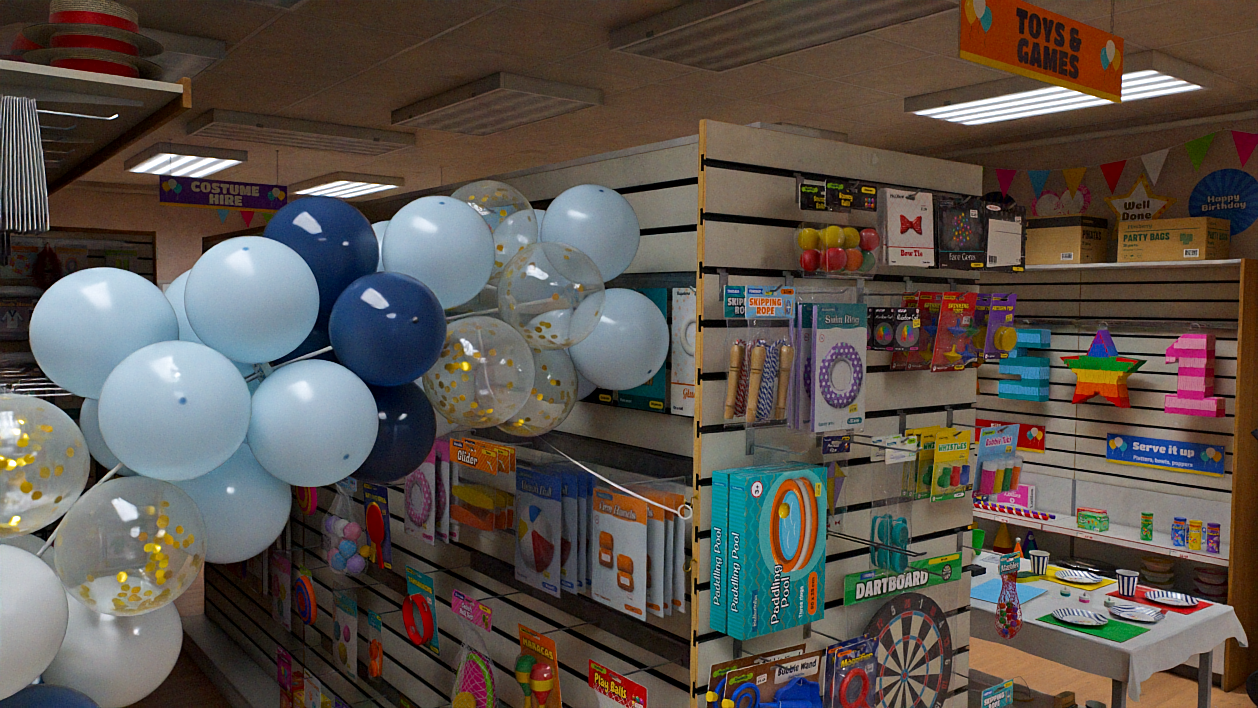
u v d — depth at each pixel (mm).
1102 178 5595
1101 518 5332
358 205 3525
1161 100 4997
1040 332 5687
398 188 9229
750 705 1771
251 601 4651
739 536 1763
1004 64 2607
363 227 1683
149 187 9233
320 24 3824
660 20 3607
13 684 1237
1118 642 3223
